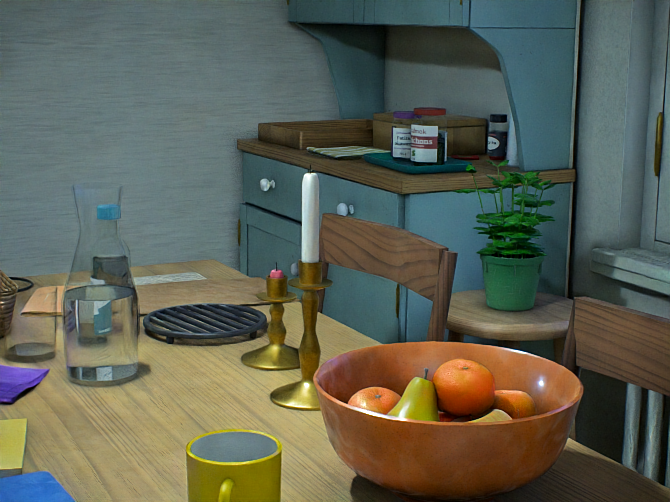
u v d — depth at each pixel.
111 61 2.921
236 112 3.100
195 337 1.631
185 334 1.632
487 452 1.028
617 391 2.514
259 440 1.031
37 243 2.917
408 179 2.361
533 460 1.055
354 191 2.537
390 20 2.608
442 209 2.405
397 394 1.187
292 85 3.161
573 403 1.072
